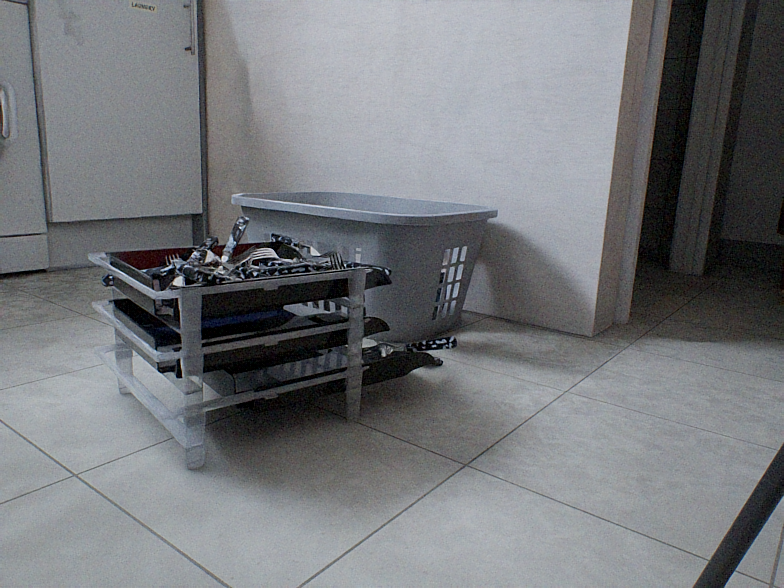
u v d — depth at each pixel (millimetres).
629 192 1396
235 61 1912
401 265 1163
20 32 1587
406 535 613
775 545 621
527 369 1113
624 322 1449
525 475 739
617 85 1218
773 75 2231
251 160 1937
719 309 1643
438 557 582
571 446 819
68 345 1141
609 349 1252
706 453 815
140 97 1843
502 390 1007
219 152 2031
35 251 1709
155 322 920
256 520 628
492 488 707
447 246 1217
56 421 831
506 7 1336
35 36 1602
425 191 1543
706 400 1000
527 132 1351
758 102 2272
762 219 2322
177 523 618
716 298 1779
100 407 880
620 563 584
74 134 1709
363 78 1610
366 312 1233
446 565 571
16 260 1673
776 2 2192
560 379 1068
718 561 486
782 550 614
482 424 876
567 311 1357
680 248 2168
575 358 1186
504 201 1411
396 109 1560
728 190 2377
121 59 1778
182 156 1990
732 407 975
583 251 1313
